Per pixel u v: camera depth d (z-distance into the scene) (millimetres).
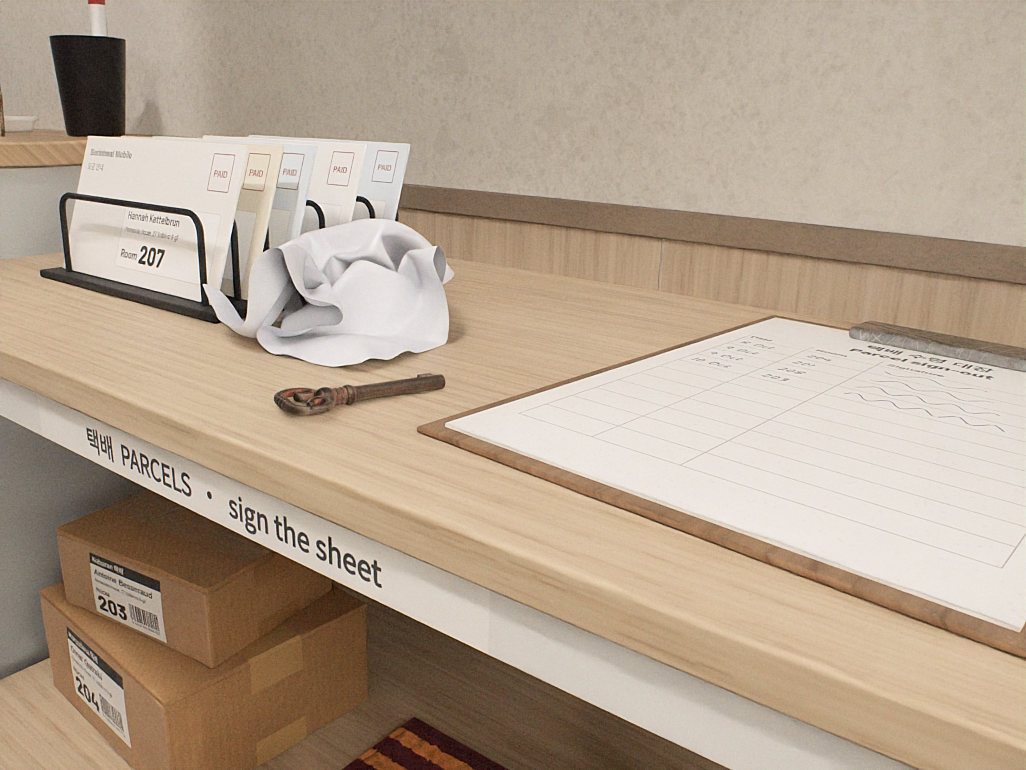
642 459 318
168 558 664
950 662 208
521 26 681
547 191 701
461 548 271
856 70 541
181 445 358
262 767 687
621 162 655
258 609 676
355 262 492
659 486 295
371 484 299
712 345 484
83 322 507
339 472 308
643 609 234
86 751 694
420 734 727
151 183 580
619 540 266
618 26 632
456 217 761
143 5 973
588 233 684
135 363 430
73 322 506
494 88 710
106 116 898
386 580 304
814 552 252
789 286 596
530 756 711
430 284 499
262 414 364
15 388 460
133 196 591
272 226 575
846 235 562
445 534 274
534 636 267
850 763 212
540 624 265
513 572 260
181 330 496
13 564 823
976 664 208
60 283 616
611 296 632
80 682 718
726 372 433
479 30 706
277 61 859
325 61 819
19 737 706
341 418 363
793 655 210
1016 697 196
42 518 838
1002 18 487
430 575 290
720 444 335
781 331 523
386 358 441
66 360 431
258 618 678
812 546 256
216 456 344
